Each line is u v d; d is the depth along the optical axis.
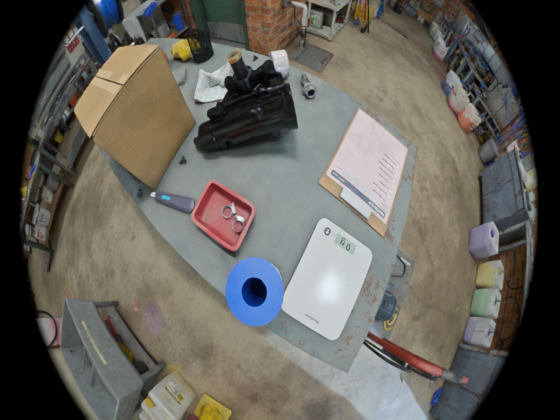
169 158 0.480
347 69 1.784
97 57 0.412
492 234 0.915
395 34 2.256
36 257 1.066
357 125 0.524
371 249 0.434
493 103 1.052
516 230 0.699
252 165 0.489
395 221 0.453
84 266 1.176
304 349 0.375
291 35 1.821
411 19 2.814
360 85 1.717
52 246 1.180
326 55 1.846
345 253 0.415
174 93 0.384
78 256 1.196
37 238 0.835
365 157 0.495
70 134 1.730
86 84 1.743
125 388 0.523
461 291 1.142
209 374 1.038
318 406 0.975
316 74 1.733
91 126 0.210
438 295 1.158
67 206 1.351
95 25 0.225
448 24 1.939
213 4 1.449
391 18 2.535
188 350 1.079
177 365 1.037
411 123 1.615
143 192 0.471
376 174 0.482
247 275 0.182
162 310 1.147
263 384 1.034
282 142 0.507
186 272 1.231
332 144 0.508
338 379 1.035
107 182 1.423
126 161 0.328
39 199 1.306
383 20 2.412
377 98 1.677
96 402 0.398
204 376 1.030
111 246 1.254
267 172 0.484
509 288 0.673
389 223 0.451
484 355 0.558
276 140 0.509
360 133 0.517
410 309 1.148
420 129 1.603
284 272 0.422
